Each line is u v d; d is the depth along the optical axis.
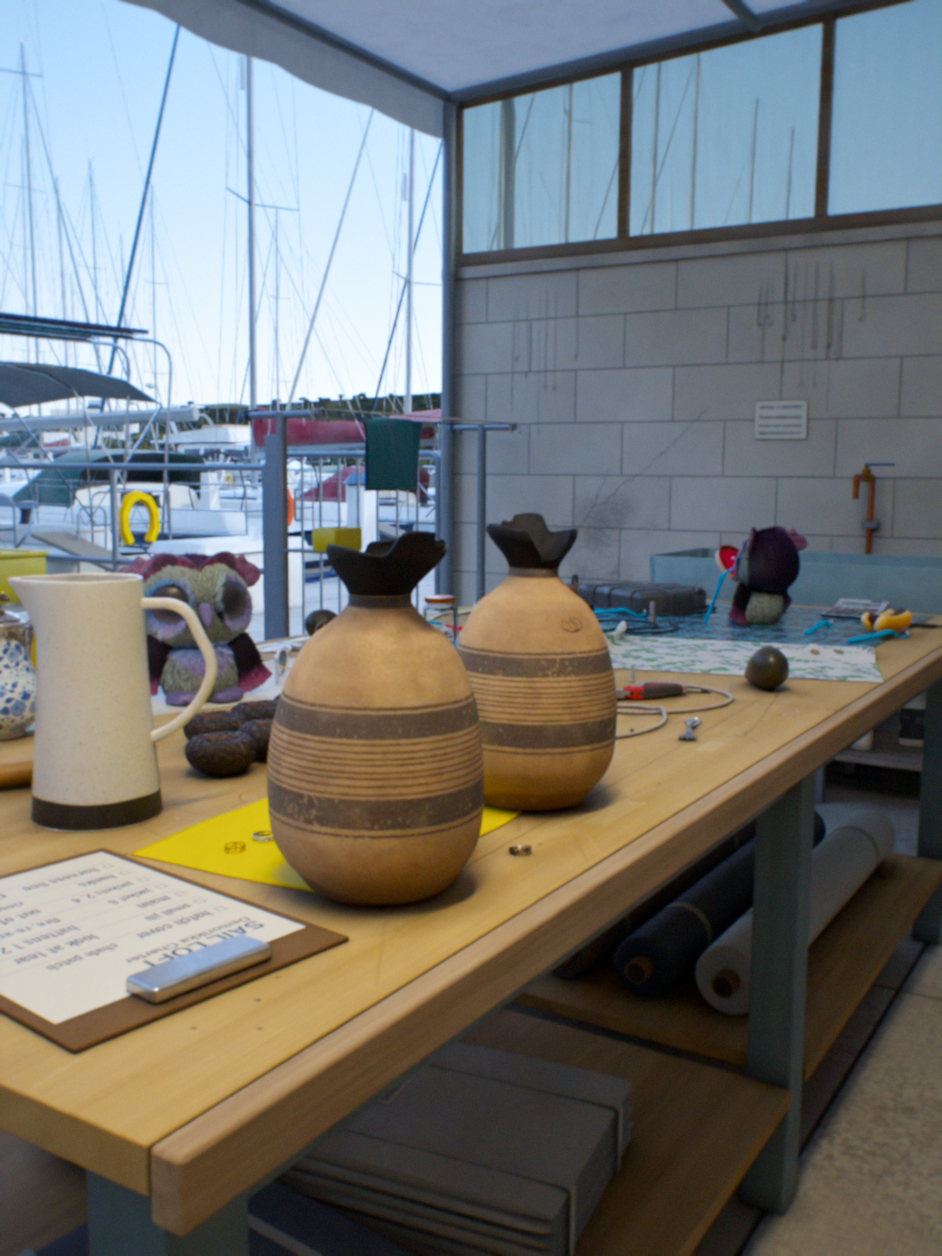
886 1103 2.185
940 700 2.855
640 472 5.033
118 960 0.837
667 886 2.506
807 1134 2.085
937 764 2.874
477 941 0.888
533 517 1.282
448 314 5.359
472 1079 1.649
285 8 4.330
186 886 0.985
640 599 2.863
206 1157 0.621
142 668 1.174
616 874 1.047
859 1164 1.992
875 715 1.858
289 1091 0.677
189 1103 0.658
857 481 4.293
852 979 2.209
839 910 2.465
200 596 1.752
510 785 1.186
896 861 2.880
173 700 1.745
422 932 0.903
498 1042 1.957
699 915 2.257
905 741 4.254
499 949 0.877
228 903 0.947
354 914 0.938
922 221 4.370
